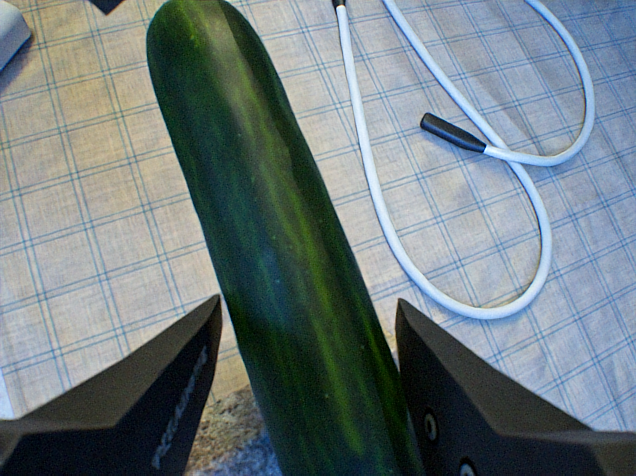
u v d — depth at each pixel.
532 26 0.371
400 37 0.339
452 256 0.300
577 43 0.377
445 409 0.090
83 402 0.074
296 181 0.113
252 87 0.116
